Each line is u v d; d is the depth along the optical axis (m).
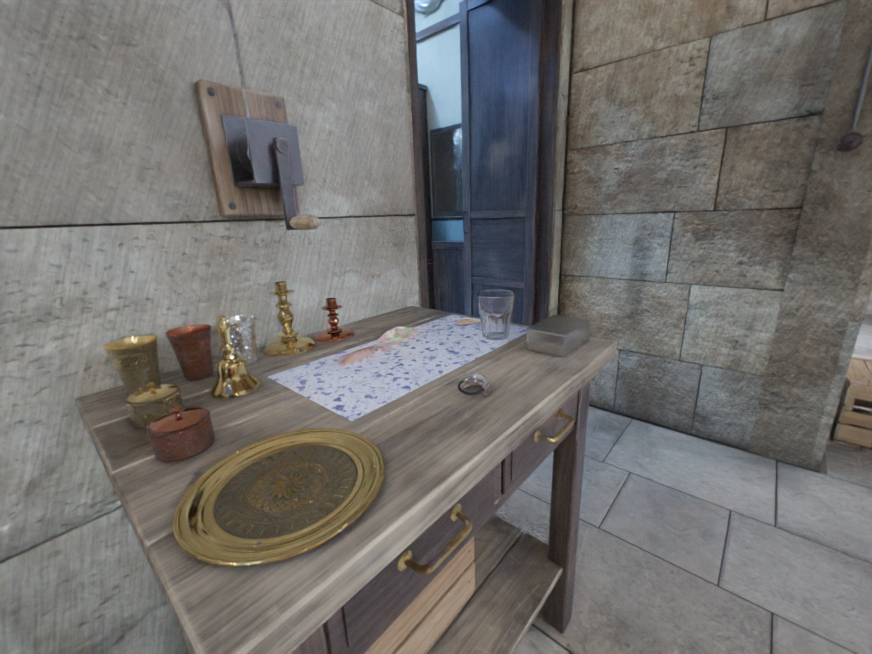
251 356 0.809
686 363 1.920
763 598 1.147
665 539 1.363
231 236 0.860
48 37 0.608
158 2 0.702
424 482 0.432
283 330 0.887
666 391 2.009
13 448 0.651
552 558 1.025
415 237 1.299
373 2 1.052
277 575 0.325
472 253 2.382
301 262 0.997
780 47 1.449
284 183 0.780
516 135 2.017
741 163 1.602
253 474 0.453
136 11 0.682
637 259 1.955
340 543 0.355
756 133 1.551
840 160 1.415
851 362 2.043
